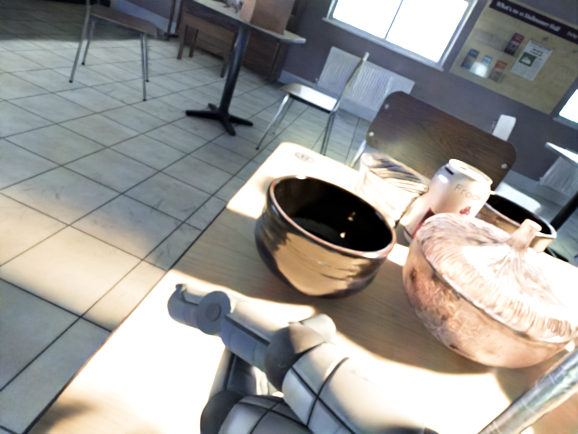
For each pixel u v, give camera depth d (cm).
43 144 165.8
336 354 11.0
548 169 448.9
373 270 29.3
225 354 13.8
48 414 17.8
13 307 97.8
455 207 42.6
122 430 18.3
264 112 334.1
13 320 94.9
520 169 456.3
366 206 35.5
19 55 240.6
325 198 37.0
